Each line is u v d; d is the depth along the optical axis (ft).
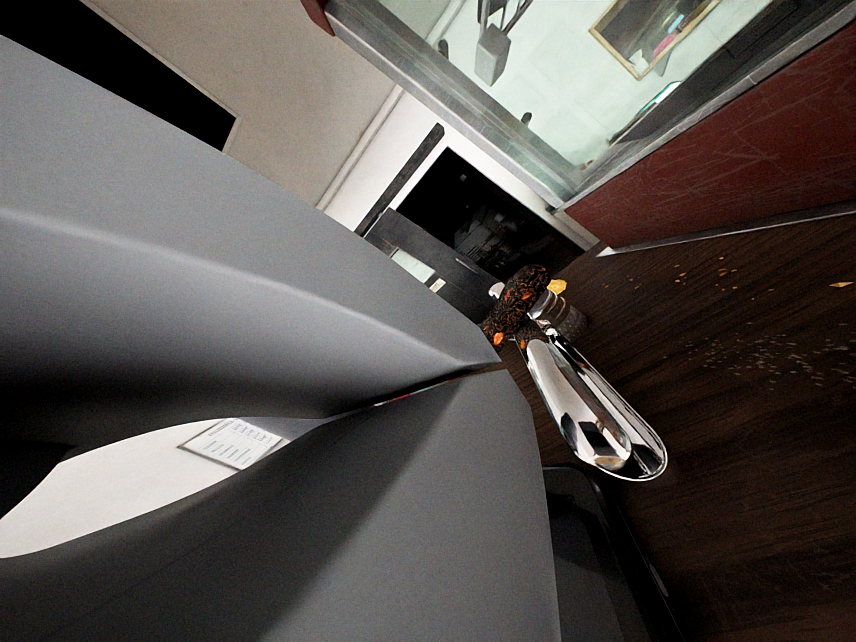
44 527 2.440
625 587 0.199
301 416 0.192
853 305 0.263
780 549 0.182
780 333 0.293
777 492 0.203
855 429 0.199
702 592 0.191
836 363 0.238
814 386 0.236
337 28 0.672
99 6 1.890
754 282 0.371
